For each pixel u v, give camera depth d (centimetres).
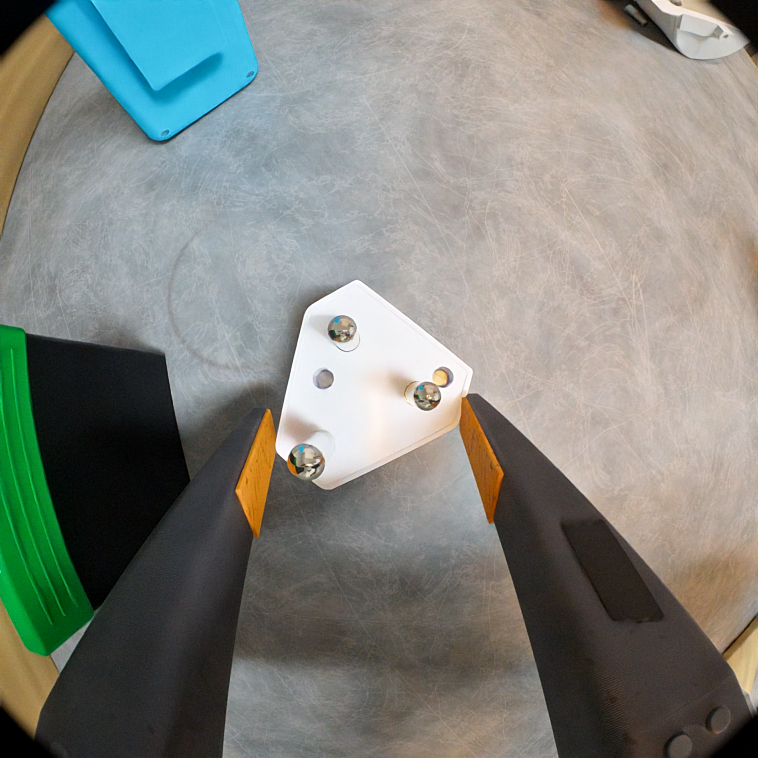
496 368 14.2
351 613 14.0
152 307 13.9
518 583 6.7
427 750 14.0
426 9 14.4
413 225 14.2
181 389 13.9
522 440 8.8
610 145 14.5
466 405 10.6
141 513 9.9
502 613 14.2
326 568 14.0
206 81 11.8
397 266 14.2
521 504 7.0
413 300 14.2
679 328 14.5
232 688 13.8
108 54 7.0
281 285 14.1
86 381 8.6
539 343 14.3
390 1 14.3
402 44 14.3
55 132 13.7
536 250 14.3
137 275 13.9
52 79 12.9
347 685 14.0
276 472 14.0
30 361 6.3
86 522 7.2
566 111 14.5
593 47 14.6
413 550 14.1
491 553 14.2
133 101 10.0
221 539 6.6
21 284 13.7
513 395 14.3
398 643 14.1
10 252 13.6
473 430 9.9
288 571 14.0
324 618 14.0
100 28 5.7
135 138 13.9
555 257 14.4
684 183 14.7
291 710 13.9
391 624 14.1
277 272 14.1
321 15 14.2
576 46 14.6
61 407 7.3
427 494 14.1
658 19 12.9
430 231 14.2
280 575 14.0
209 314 14.0
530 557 6.2
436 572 14.1
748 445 14.7
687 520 14.5
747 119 15.1
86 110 13.8
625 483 14.4
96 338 13.8
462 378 11.3
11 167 12.6
